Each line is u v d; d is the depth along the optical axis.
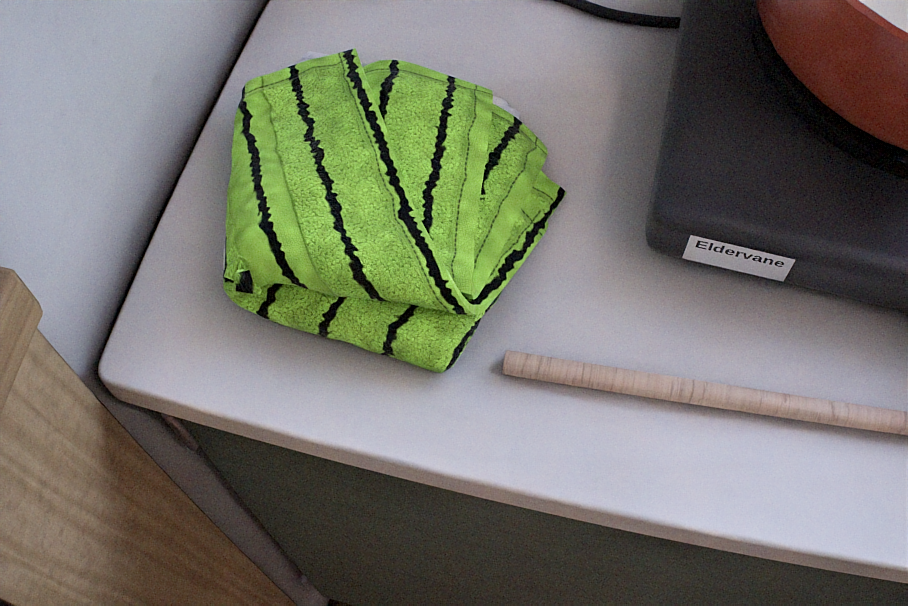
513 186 0.463
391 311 0.433
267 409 0.442
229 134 0.514
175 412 0.457
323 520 0.694
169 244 0.483
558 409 0.442
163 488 0.564
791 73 0.454
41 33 0.355
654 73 0.531
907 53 0.360
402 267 0.419
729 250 0.437
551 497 0.423
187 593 0.640
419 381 0.448
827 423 0.429
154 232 0.512
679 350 0.454
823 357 0.452
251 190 0.444
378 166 0.446
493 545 0.627
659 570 0.586
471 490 0.439
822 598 0.567
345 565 0.845
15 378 0.348
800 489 0.422
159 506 0.562
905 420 0.423
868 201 0.434
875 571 0.412
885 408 0.428
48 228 0.400
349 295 0.428
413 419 0.440
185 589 0.634
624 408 0.441
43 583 0.424
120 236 0.472
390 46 0.541
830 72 0.408
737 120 0.454
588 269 0.474
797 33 0.413
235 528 0.769
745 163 0.443
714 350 0.454
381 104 0.468
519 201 0.462
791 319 0.461
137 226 0.489
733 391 0.432
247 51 0.542
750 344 0.455
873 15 0.359
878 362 0.450
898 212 0.431
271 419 0.440
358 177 0.443
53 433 0.415
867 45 0.374
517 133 0.485
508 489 0.426
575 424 0.438
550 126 0.514
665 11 0.554
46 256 0.403
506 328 0.460
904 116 0.396
